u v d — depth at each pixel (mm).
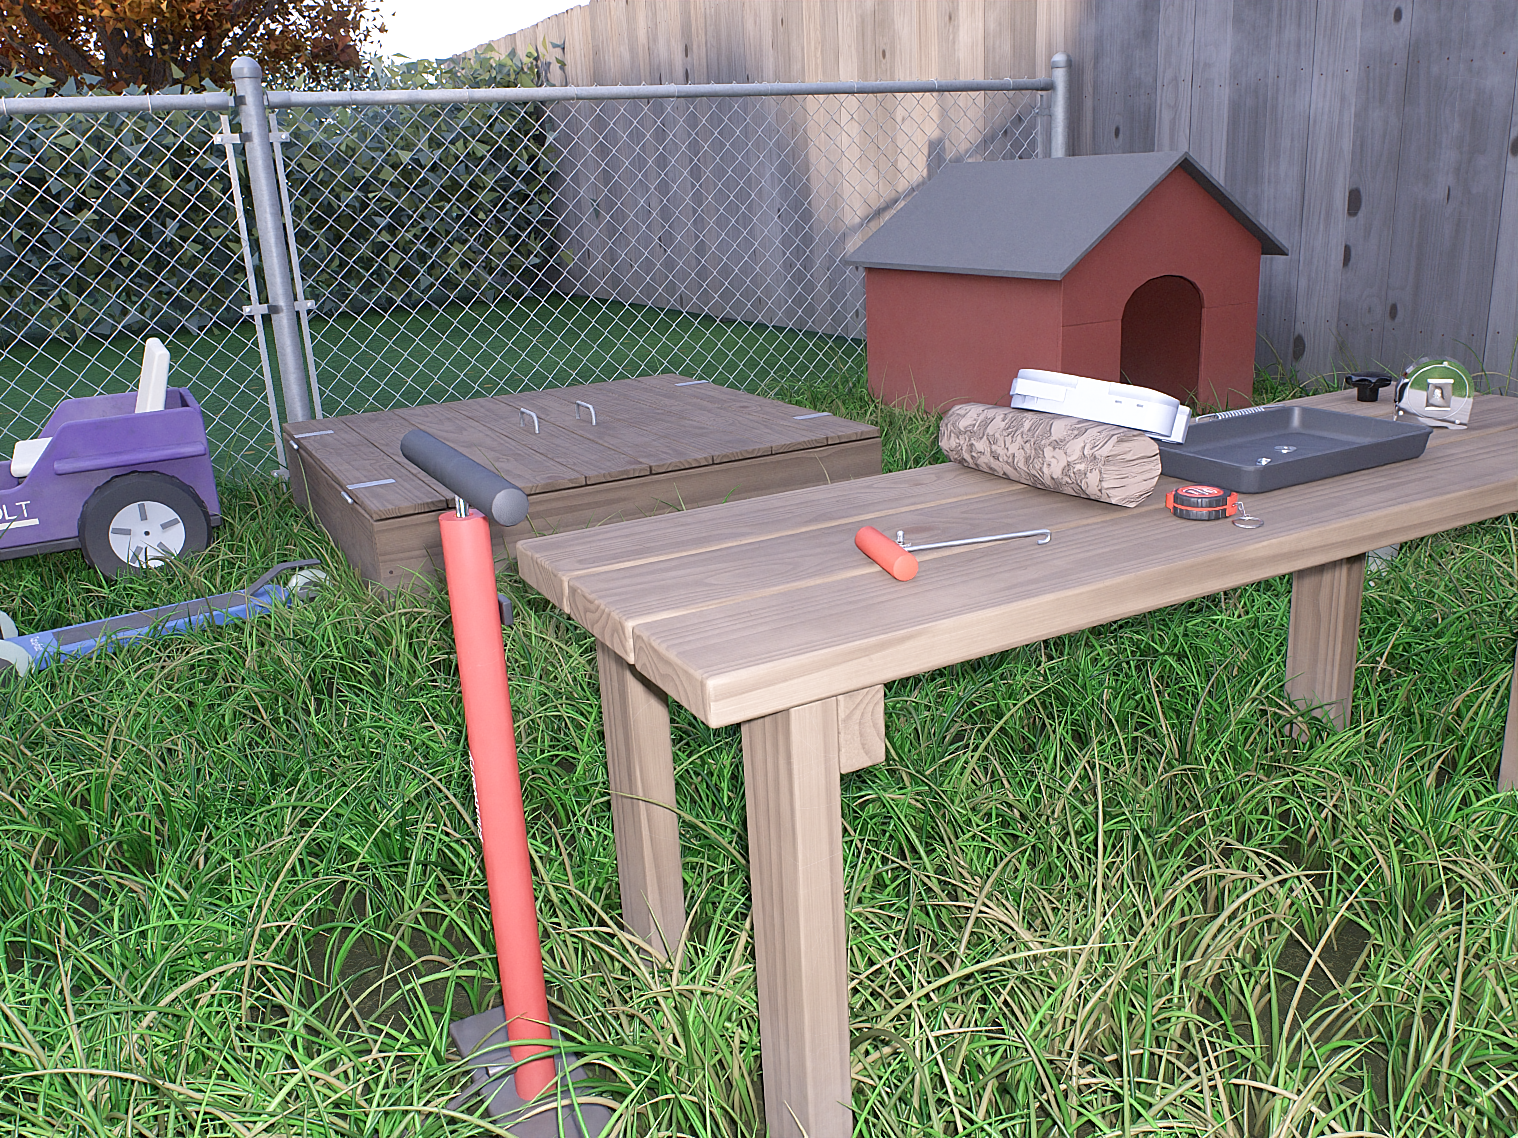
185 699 1878
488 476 850
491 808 993
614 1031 1103
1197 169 3162
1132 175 3189
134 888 1377
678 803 1508
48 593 2463
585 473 2462
